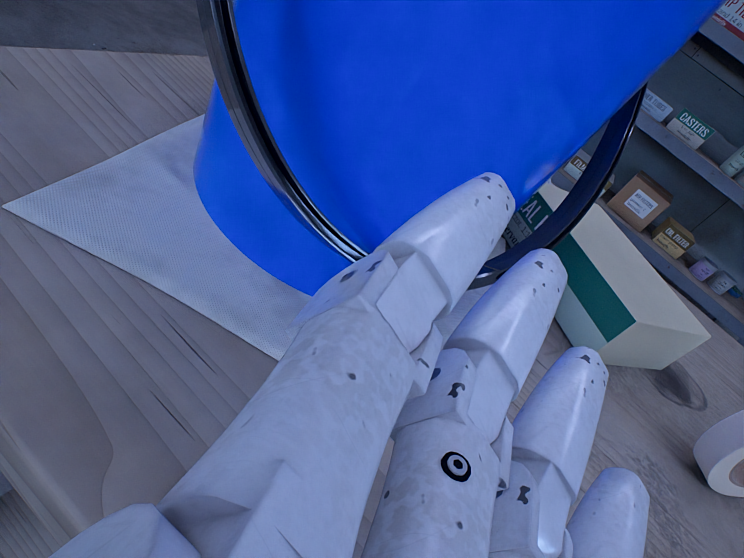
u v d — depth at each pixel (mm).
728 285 2099
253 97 178
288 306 273
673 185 2337
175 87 378
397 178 227
